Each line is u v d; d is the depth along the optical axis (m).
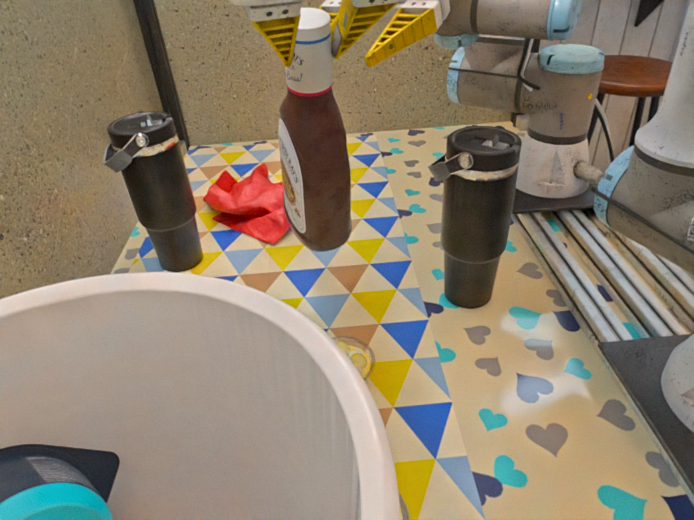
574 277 0.637
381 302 0.652
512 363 0.559
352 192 0.899
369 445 0.190
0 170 0.508
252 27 0.982
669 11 1.780
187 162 1.039
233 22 0.974
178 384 0.319
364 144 1.070
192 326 0.290
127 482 0.355
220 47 0.998
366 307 0.645
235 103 1.065
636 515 0.418
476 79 0.764
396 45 0.463
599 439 0.477
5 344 0.274
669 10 1.778
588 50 0.709
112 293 0.281
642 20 1.744
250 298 0.265
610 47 1.835
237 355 0.290
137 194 0.640
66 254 0.619
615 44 1.831
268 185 0.850
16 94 0.544
